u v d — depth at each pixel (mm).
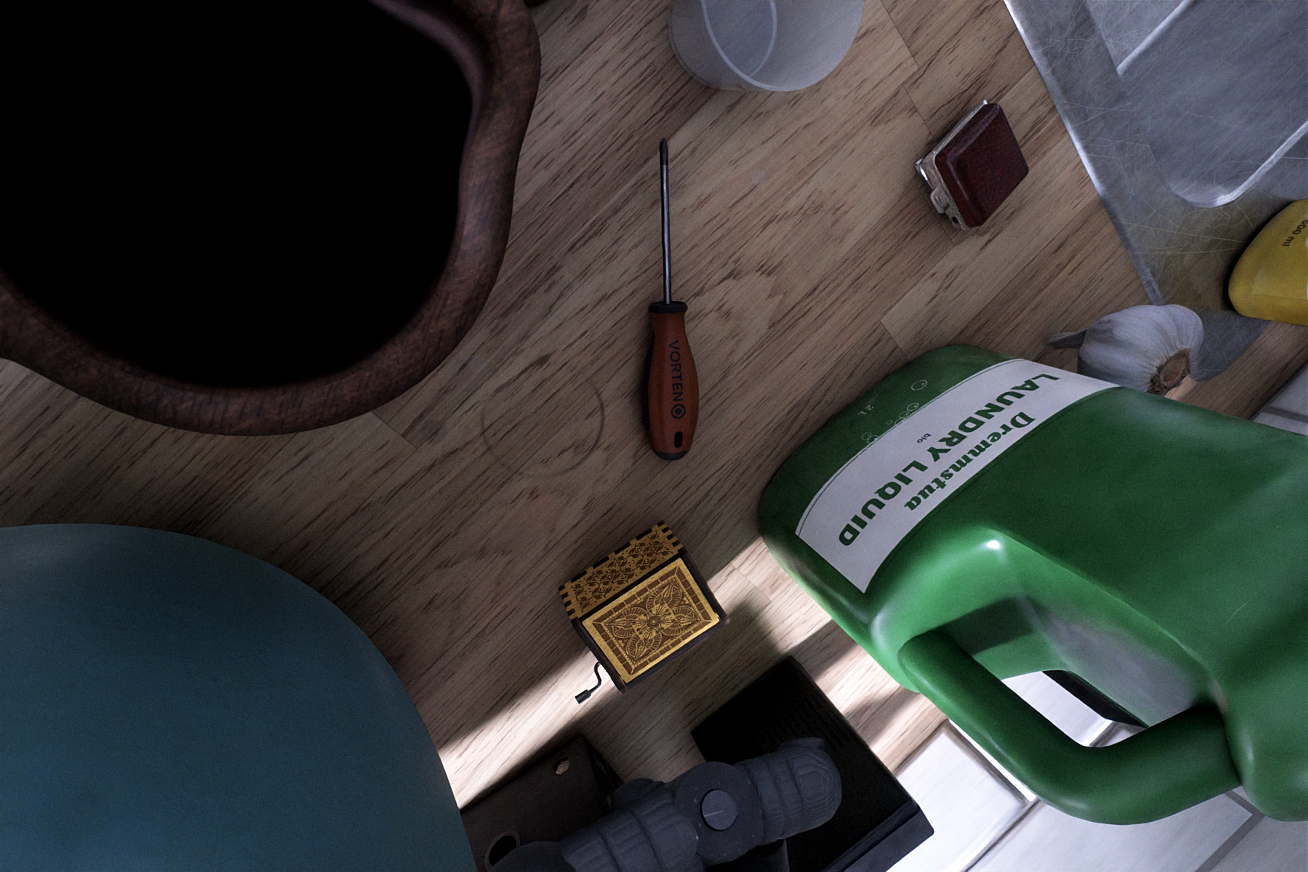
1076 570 247
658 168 332
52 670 158
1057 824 420
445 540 356
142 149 245
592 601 358
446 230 277
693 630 371
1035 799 438
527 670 393
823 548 339
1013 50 367
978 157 352
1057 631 287
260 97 270
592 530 379
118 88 222
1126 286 436
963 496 301
